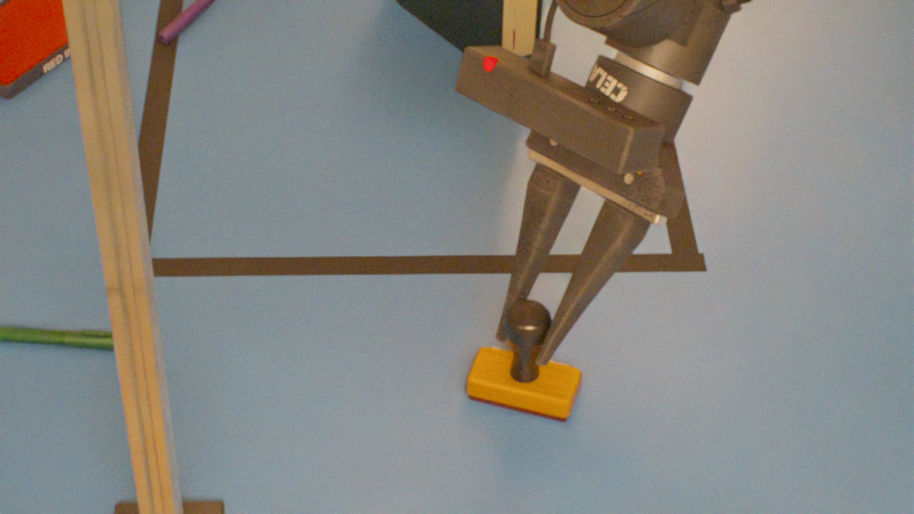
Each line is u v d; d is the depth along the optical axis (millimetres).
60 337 1117
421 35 1371
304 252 1191
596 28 963
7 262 1178
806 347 1136
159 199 1227
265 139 1276
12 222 1207
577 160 1042
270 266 1180
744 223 1221
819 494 1048
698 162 1267
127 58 1343
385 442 1071
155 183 1239
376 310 1152
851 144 1285
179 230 1204
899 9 1409
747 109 1312
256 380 1106
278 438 1071
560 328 1046
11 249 1188
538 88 981
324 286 1168
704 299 1166
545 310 1055
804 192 1245
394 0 1404
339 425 1080
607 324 1147
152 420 918
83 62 770
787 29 1386
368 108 1304
